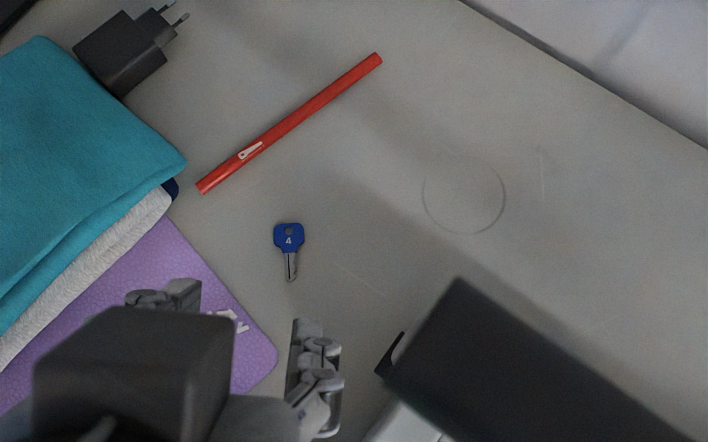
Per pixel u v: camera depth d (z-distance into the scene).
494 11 0.476
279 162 0.436
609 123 0.443
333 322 0.402
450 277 0.410
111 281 0.407
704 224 0.419
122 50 0.433
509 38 0.465
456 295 0.097
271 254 0.416
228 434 0.126
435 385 0.093
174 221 0.424
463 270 0.411
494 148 0.438
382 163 0.435
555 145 0.438
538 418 0.089
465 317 0.095
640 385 0.388
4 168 0.394
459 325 0.094
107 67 0.429
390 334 0.399
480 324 0.094
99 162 0.398
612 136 0.440
